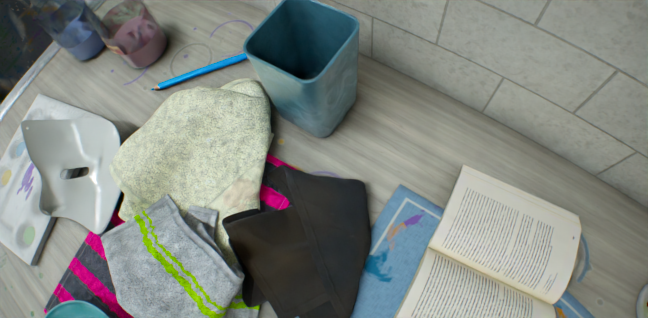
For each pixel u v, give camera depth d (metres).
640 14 0.182
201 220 0.355
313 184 0.364
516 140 0.375
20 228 0.390
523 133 0.371
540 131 0.349
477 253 0.316
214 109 0.380
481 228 0.320
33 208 0.399
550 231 0.313
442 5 0.293
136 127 0.438
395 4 0.327
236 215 0.348
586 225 0.330
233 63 0.456
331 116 0.359
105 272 0.364
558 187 0.349
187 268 0.326
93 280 0.362
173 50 0.482
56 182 0.388
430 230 0.348
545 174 0.356
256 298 0.326
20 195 0.413
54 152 0.404
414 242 0.346
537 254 0.304
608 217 0.329
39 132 0.393
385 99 0.412
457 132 0.386
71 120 0.416
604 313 0.294
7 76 0.785
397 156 0.384
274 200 0.376
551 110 0.313
